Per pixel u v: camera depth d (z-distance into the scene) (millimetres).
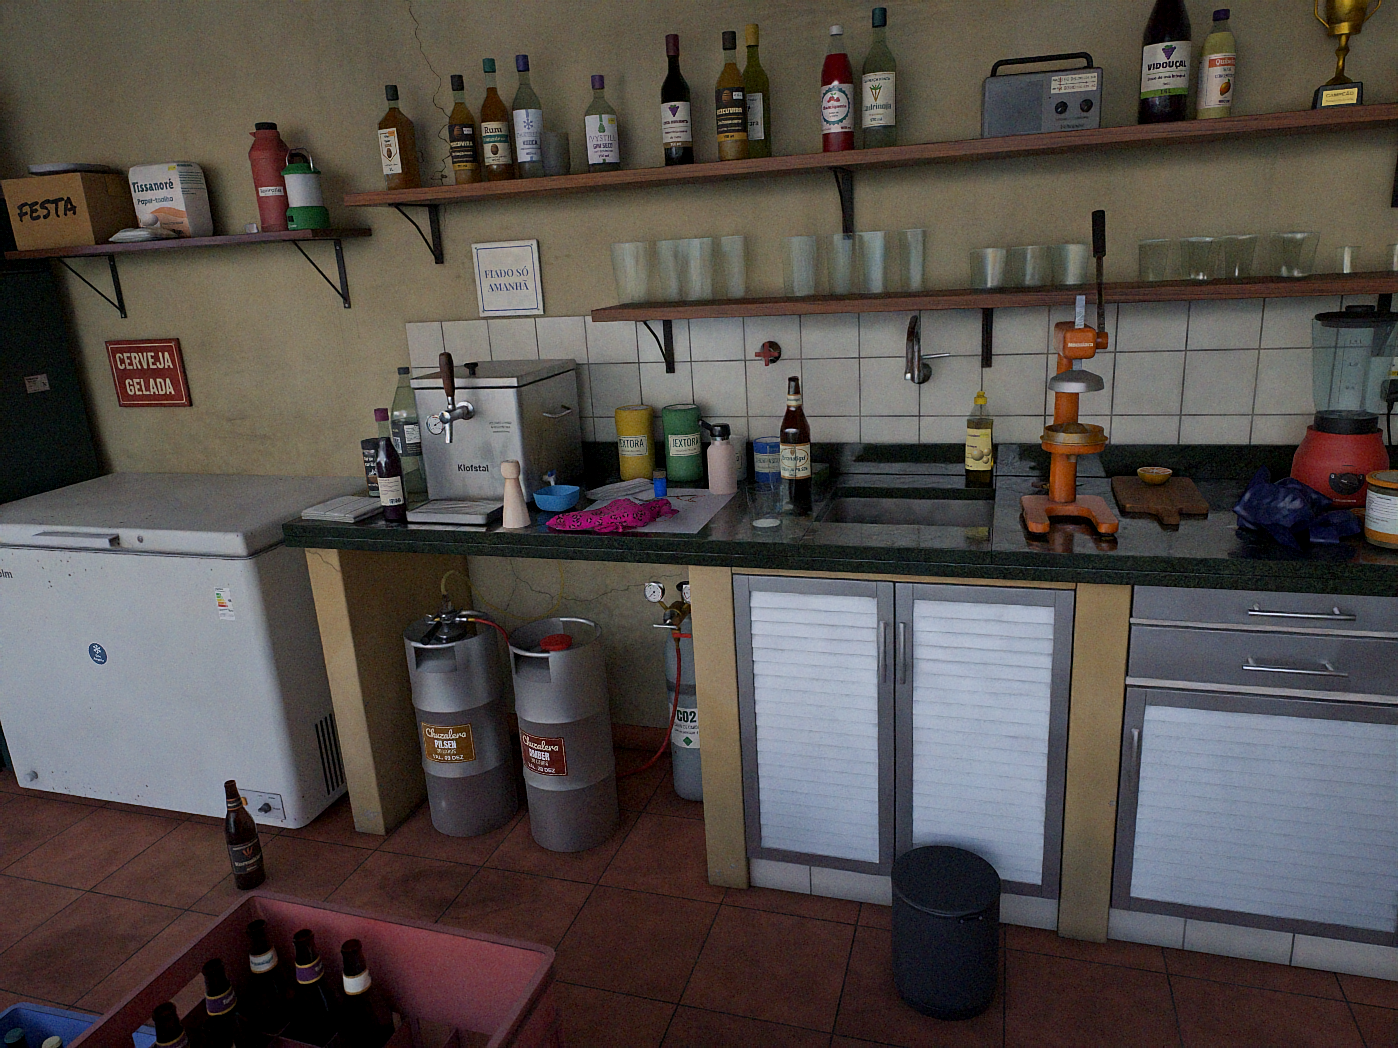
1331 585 1700
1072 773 1988
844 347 2449
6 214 2941
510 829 2622
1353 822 1851
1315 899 1918
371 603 2536
